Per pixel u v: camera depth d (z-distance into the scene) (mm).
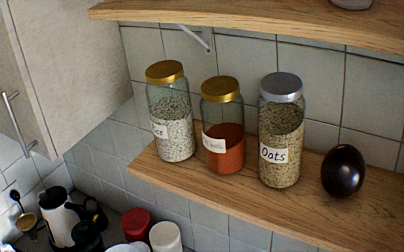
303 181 630
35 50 766
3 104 914
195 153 792
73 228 1182
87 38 873
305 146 708
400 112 507
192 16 500
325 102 629
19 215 1438
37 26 758
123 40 957
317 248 801
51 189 1328
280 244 895
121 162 1257
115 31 942
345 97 590
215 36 750
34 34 756
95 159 1379
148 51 913
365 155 602
